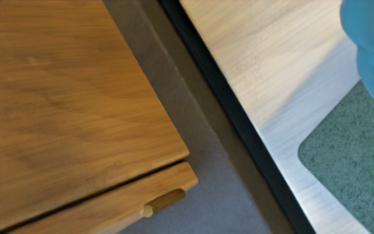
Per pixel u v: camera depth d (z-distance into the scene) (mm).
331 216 402
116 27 441
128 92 411
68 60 377
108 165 356
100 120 372
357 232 397
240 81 414
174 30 458
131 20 439
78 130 351
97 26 422
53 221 304
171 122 434
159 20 447
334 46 388
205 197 434
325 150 365
